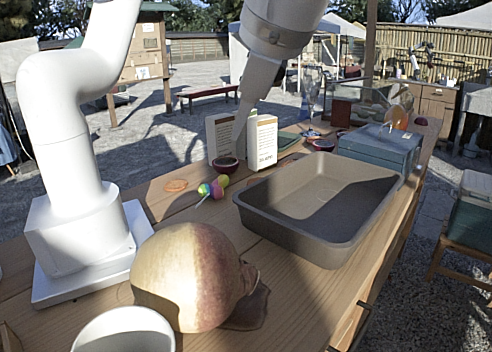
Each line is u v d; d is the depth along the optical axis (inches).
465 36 111.28
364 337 41.85
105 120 208.07
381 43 143.28
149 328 8.09
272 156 25.91
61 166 11.73
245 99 12.40
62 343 9.55
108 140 155.04
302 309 11.72
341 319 11.09
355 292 12.37
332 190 21.73
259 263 14.71
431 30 121.17
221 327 10.95
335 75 524.25
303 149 31.00
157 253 9.41
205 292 8.88
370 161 22.35
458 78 121.48
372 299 42.41
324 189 21.94
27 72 9.66
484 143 121.80
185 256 9.22
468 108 105.80
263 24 8.94
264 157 25.33
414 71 123.55
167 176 25.33
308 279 13.44
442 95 114.55
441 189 88.86
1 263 13.69
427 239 64.58
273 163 26.30
